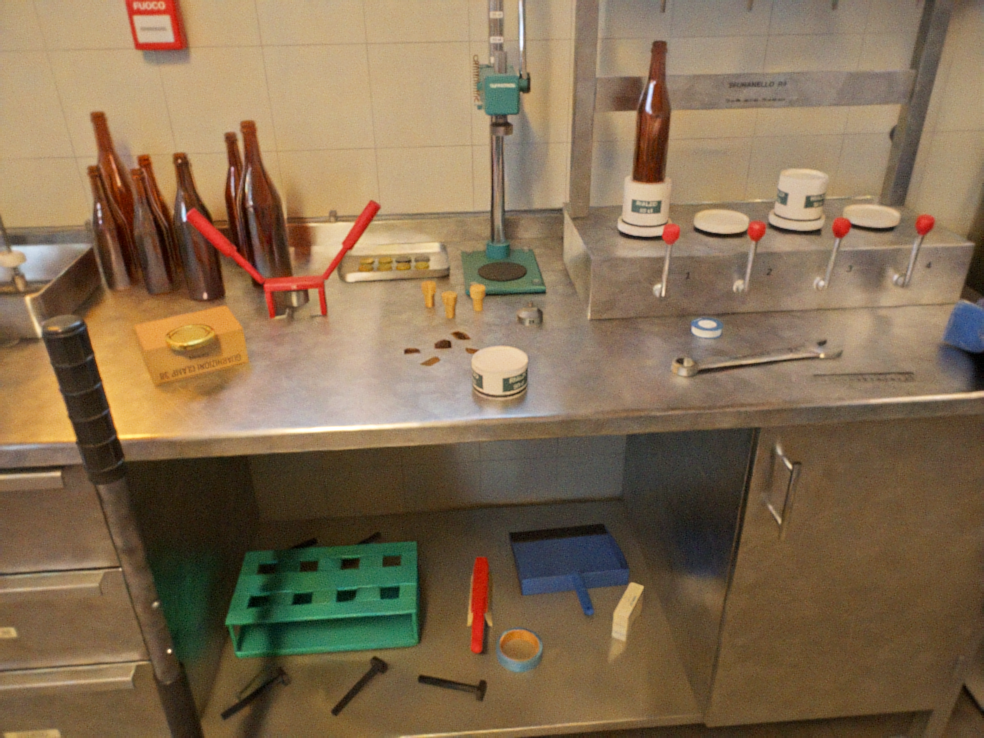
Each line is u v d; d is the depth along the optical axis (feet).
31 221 5.303
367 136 5.212
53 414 3.533
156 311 4.528
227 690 5.026
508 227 5.526
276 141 5.180
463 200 5.473
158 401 3.625
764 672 4.538
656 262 4.220
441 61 5.024
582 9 4.250
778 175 5.569
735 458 4.024
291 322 4.373
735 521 4.067
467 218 5.475
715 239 4.434
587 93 4.464
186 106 5.031
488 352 3.737
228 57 4.912
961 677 4.806
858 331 4.189
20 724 4.252
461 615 5.566
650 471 5.739
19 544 3.674
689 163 5.476
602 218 4.797
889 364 3.859
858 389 3.648
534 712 4.856
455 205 5.486
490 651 5.280
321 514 6.690
